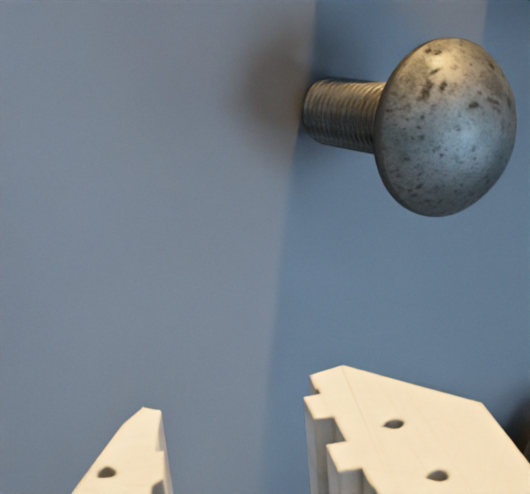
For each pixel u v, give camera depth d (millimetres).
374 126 188
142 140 206
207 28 209
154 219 210
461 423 108
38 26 190
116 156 203
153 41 203
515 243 267
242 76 215
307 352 238
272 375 233
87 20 195
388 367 252
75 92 196
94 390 210
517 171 262
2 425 201
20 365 201
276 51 218
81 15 194
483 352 268
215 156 215
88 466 213
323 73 225
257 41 215
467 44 193
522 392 279
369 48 231
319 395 116
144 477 106
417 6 236
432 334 257
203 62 210
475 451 103
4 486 204
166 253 213
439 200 193
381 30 232
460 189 192
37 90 192
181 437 224
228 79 213
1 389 200
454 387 265
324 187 231
